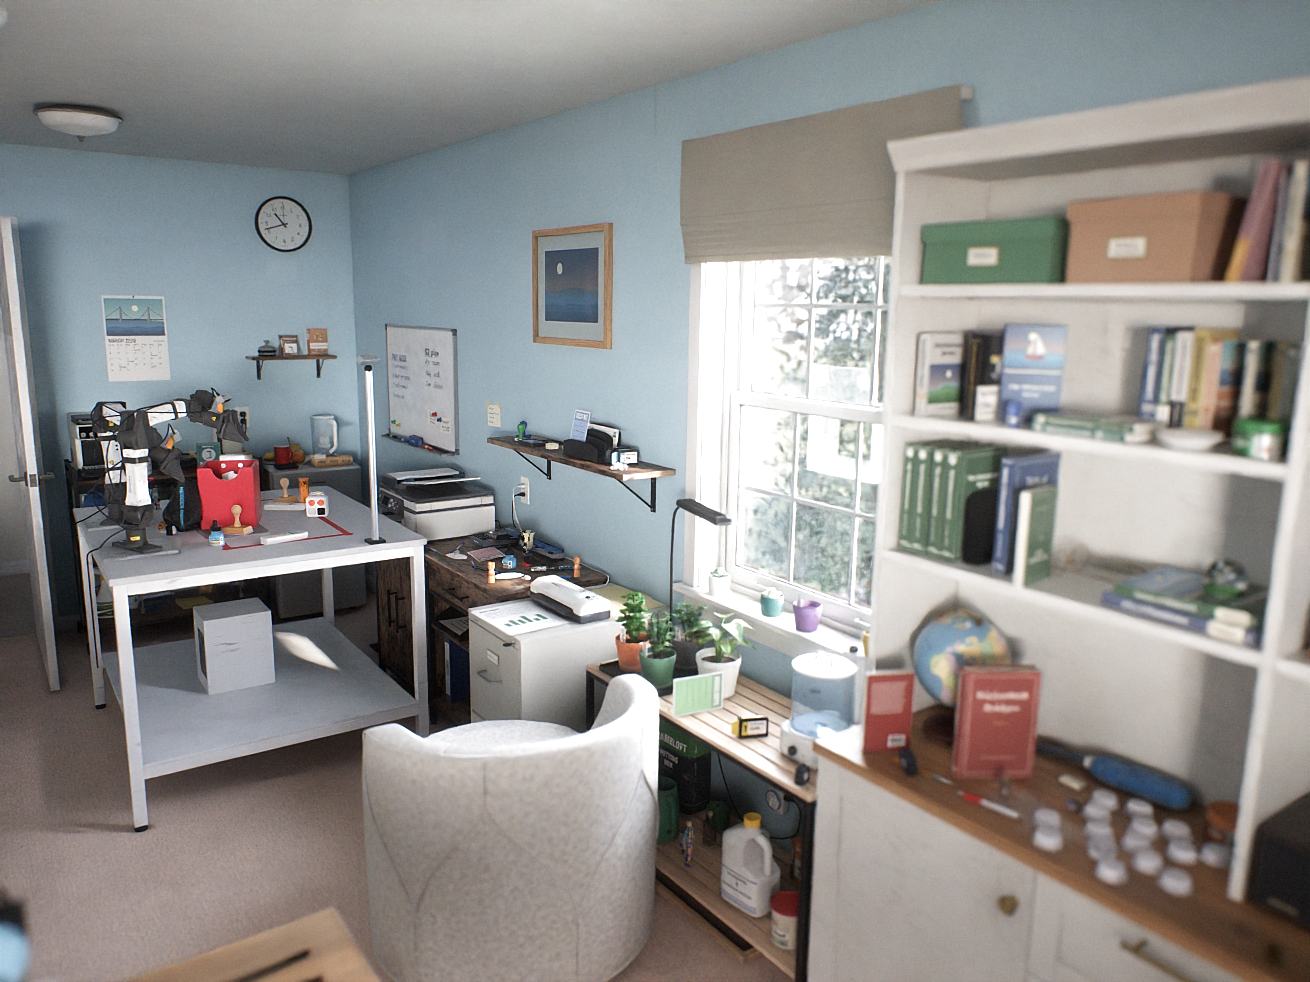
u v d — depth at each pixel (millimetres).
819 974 2227
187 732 3420
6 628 5127
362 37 2634
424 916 2312
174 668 4005
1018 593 1873
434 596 3964
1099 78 1952
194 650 4211
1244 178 1730
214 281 5245
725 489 3184
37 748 3783
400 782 2278
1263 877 1552
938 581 2280
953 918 1900
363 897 2878
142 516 3336
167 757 3233
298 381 5587
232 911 2802
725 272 3066
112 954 2610
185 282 5164
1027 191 2077
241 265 5311
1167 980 1554
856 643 2708
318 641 4348
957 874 1881
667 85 3092
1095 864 1686
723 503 3196
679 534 3274
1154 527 1923
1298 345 1576
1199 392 1710
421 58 2853
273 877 2969
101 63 2983
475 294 4368
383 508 4360
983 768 1986
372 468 3484
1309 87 1372
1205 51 1786
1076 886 1647
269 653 3847
